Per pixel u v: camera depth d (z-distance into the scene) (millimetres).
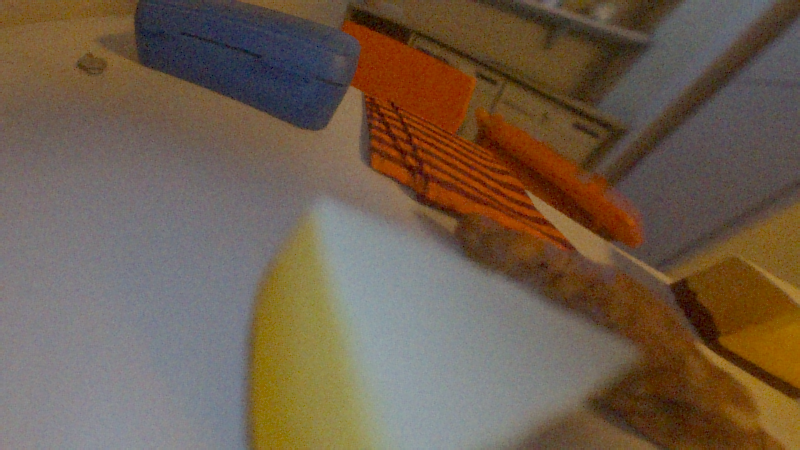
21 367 81
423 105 473
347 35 205
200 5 227
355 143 199
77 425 68
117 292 103
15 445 62
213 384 76
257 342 68
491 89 852
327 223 58
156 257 116
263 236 124
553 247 55
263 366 60
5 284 104
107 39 394
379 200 143
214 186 151
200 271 110
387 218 131
